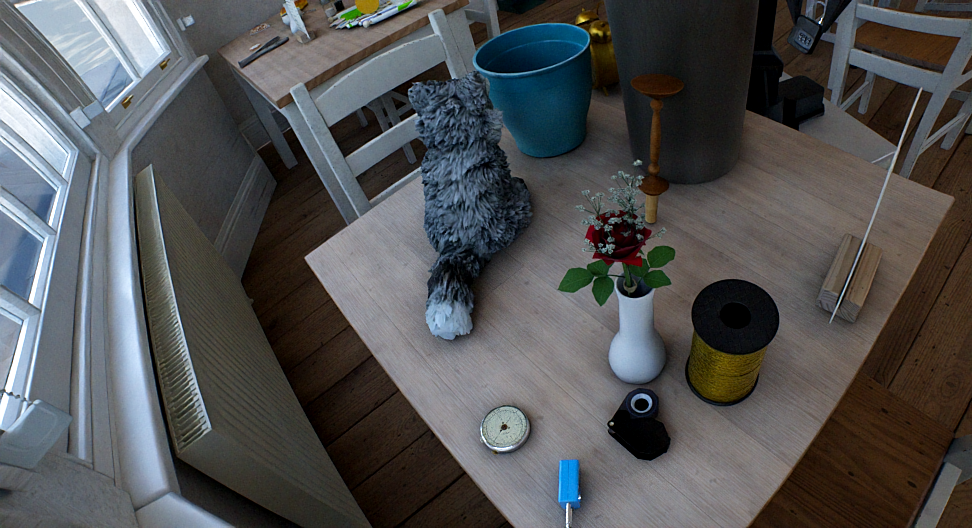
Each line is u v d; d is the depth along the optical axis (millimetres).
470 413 523
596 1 3150
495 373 550
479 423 513
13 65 1064
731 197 638
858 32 1399
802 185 618
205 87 1979
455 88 619
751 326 397
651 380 491
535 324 582
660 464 434
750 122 735
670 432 453
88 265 799
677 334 524
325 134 967
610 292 388
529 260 652
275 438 896
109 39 1451
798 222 579
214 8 2303
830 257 530
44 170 967
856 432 635
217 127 2046
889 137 1644
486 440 485
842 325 469
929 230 510
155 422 568
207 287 1179
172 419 650
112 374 646
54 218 870
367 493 1251
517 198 674
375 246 748
